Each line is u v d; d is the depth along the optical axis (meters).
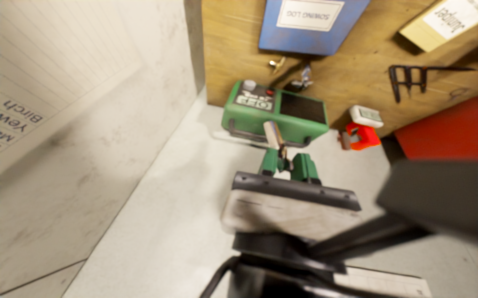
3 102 0.109
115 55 0.181
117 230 0.283
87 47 0.150
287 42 0.281
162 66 0.281
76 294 0.231
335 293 0.065
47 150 0.148
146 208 0.311
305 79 0.271
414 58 0.283
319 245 0.067
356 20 0.236
